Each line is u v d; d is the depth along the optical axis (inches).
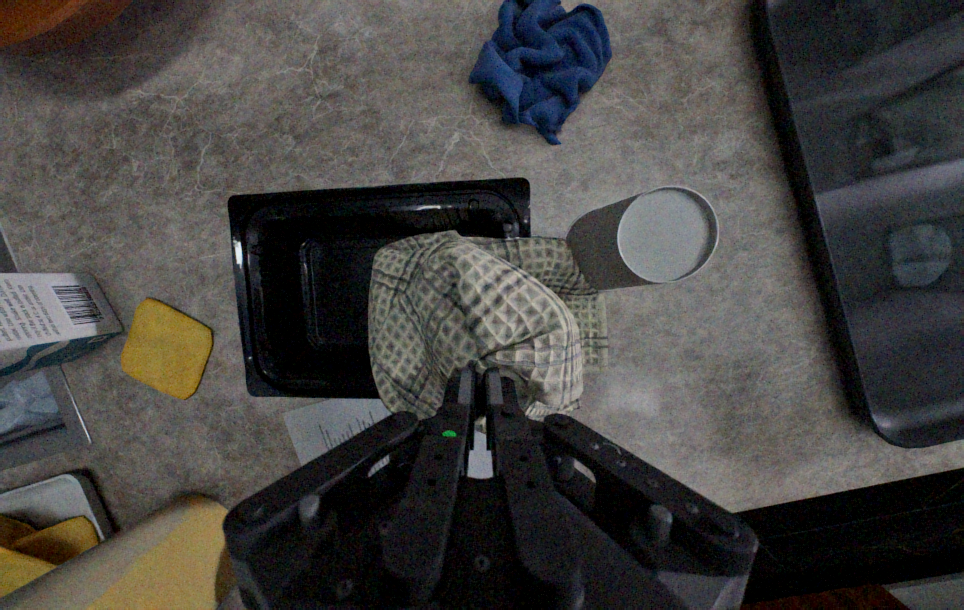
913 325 9.37
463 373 5.96
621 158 9.84
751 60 9.19
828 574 45.24
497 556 2.67
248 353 9.95
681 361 10.30
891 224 9.15
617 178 9.91
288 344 10.75
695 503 3.11
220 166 11.28
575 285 9.32
